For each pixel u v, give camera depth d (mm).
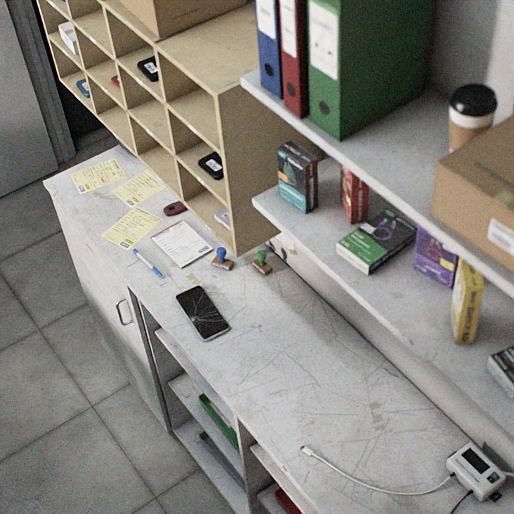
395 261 1460
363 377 1916
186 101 1676
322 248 1493
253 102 1519
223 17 1628
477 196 1037
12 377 3093
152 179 2440
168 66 1626
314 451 1793
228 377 1941
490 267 1065
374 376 1916
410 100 1311
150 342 2416
